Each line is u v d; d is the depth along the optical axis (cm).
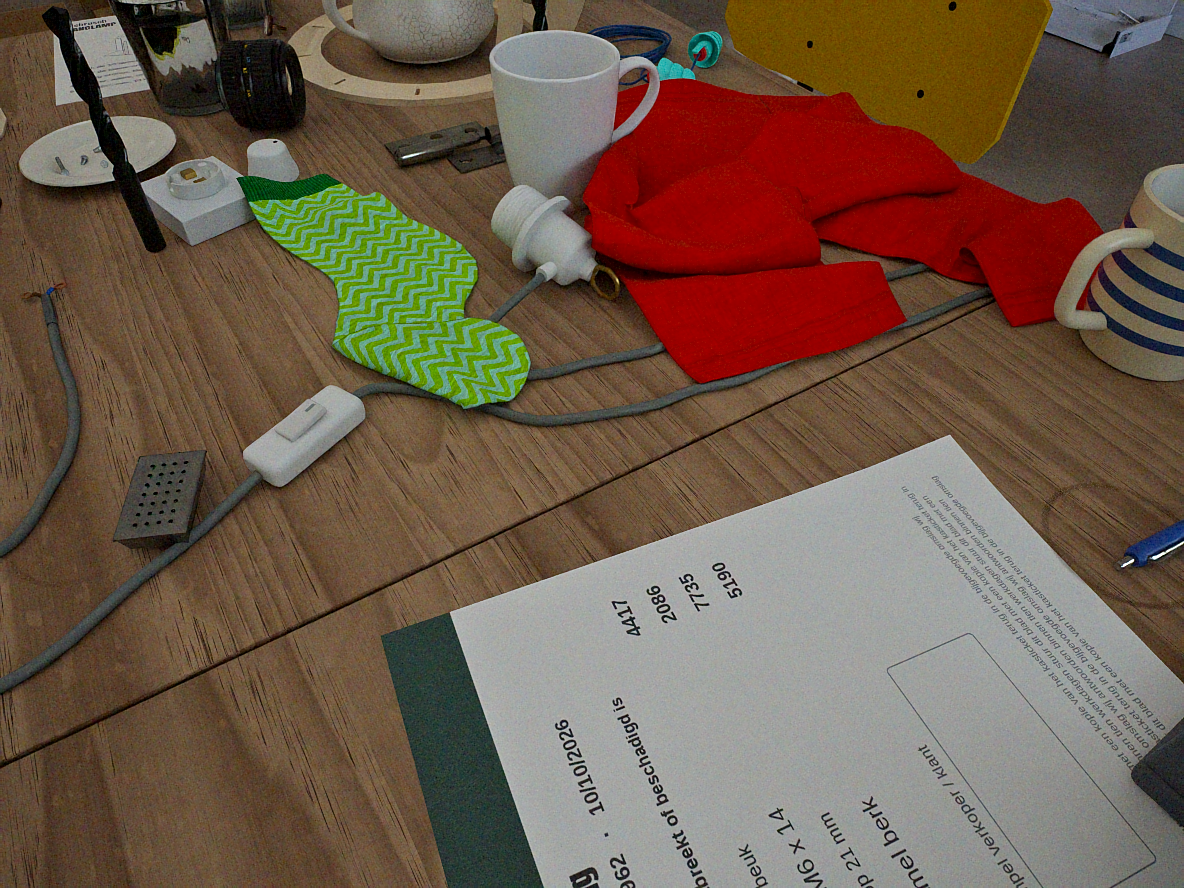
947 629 34.4
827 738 31.1
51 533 37.4
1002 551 37.3
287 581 35.7
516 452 41.3
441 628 34.2
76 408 42.5
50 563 36.2
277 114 62.9
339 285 50.5
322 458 40.8
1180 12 283.3
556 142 51.8
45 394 43.9
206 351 46.5
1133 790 29.8
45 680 32.3
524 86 49.4
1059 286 50.6
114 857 27.8
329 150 63.4
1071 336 48.4
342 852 28.1
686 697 32.2
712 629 34.3
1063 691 32.5
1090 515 38.9
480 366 44.5
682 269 48.9
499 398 42.8
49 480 38.9
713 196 52.3
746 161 55.7
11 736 30.7
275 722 31.3
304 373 45.3
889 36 90.0
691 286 47.9
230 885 27.3
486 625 34.3
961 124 85.4
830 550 37.2
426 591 35.5
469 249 54.0
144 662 32.9
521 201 49.2
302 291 50.6
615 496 39.4
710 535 37.7
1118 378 45.8
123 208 57.2
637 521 38.3
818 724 31.4
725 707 31.9
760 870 27.8
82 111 67.9
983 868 27.9
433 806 29.1
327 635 33.9
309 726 31.2
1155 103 248.2
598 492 39.5
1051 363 46.6
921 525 38.3
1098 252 41.1
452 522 38.1
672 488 39.7
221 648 33.4
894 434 42.5
